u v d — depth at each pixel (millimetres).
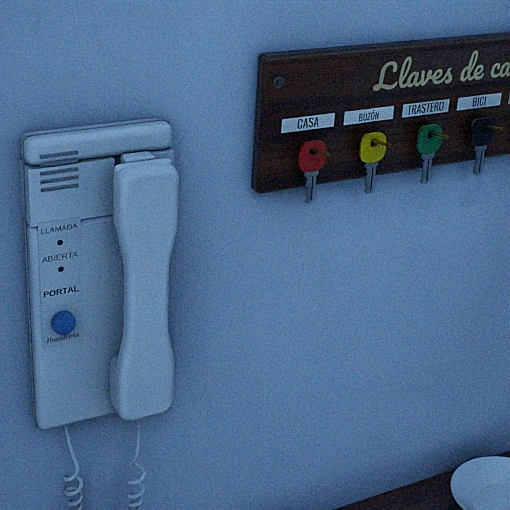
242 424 913
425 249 941
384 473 1036
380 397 989
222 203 810
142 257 726
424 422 1036
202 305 839
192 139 774
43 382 766
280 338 895
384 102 833
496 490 1048
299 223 856
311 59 782
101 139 712
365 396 978
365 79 815
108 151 718
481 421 1081
